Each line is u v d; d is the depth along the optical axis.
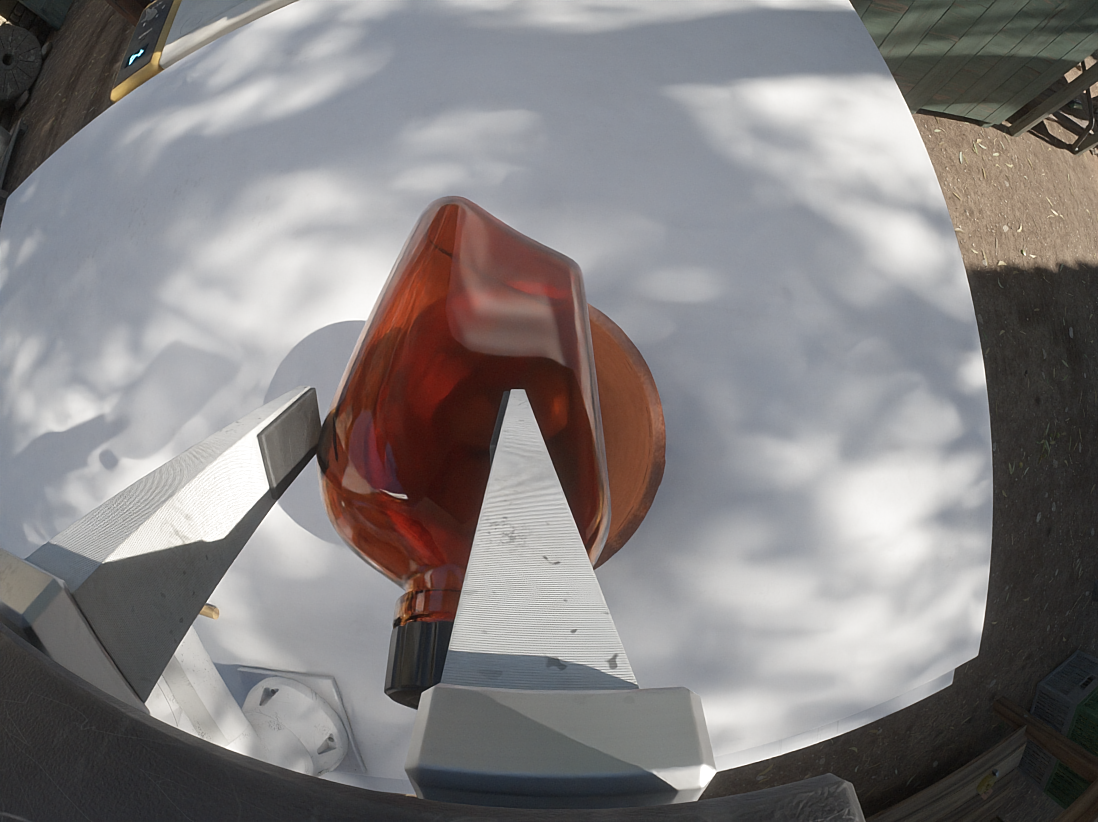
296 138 0.538
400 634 0.106
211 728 0.331
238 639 0.524
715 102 0.506
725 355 0.498
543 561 0.067
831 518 0.485
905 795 1.107
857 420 0.486
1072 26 0.416
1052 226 1.132
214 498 0.088
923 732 1.120
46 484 0.559
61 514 0.554
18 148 1.502
